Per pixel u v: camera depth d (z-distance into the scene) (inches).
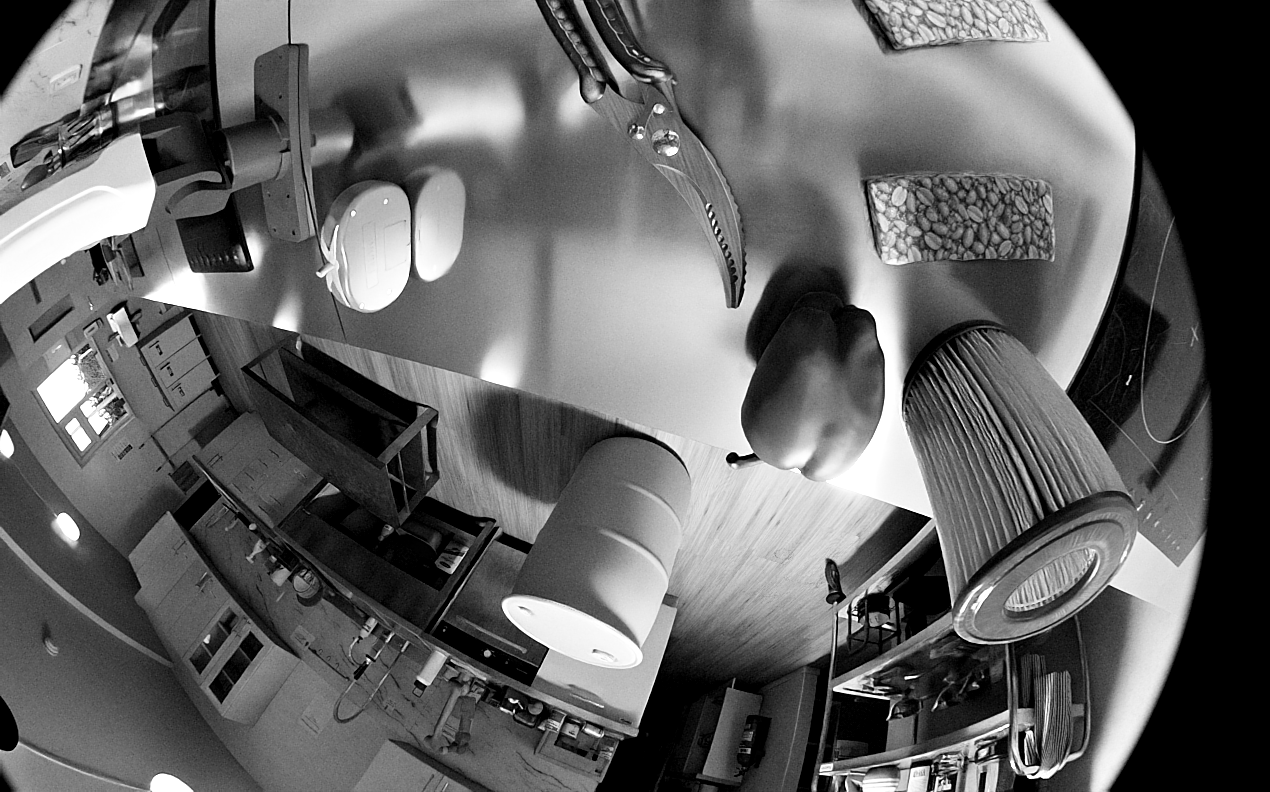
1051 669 12.77
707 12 3.92
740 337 8.25
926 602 35.76
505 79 6.25
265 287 15.14
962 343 5.28
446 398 70.04
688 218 7.05
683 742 109.18
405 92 7.03
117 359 88.72
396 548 115.06
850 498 45.98
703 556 68.24
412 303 11.88
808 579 60.08
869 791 21.35
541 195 7.98
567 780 67.48
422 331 12.54
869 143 4.31
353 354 74.43
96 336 75.95
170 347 104.50
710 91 5.09
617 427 57.10
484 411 67.74
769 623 74.35
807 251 6.33
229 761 52.70
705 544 65.77
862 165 4.67
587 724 59.36
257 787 51.51
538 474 72.91
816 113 4.47
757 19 3.64
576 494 49.80
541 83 6.11
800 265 6.58
